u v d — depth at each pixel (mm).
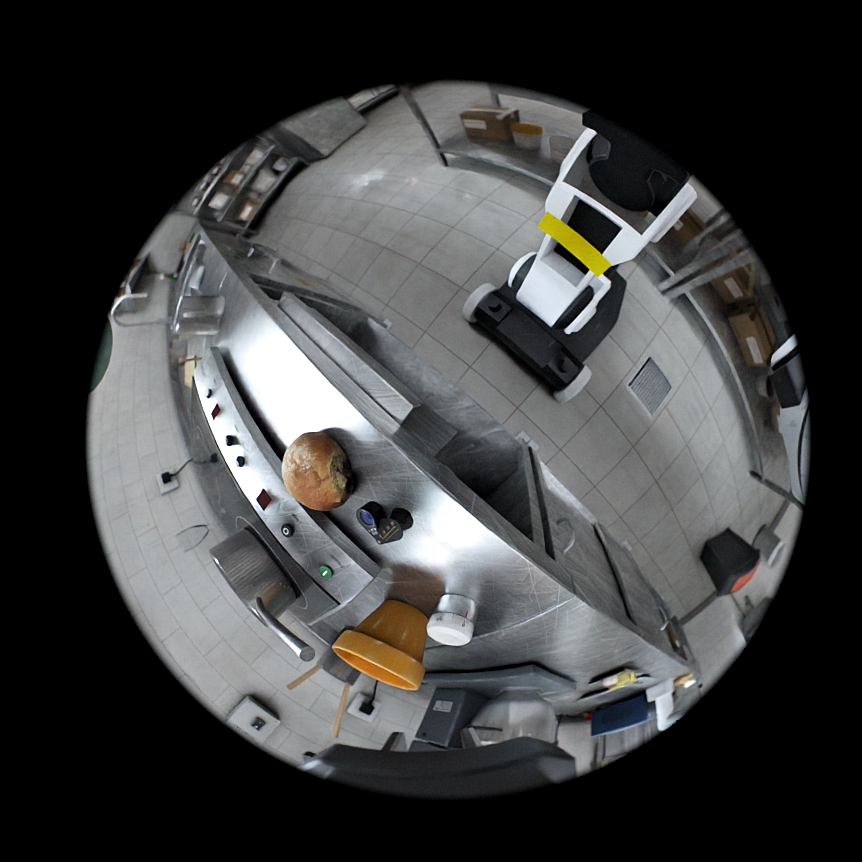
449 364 1079
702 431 726
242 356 285
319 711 208
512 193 699
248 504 250
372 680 392
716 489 728
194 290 258
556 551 358
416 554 262
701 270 360
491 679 286
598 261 216
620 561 658
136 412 263
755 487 533
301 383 249
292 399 260
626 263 661
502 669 300
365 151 699
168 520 276
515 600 242
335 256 1072
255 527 264
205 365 272
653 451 871
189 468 440
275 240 1158
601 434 949
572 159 92
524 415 1041
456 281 955
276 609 232
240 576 202
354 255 1041
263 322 250
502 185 690
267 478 259
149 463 281
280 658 287
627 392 859
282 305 290
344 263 1072
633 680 200
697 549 832
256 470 259
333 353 281
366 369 273
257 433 278
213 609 246
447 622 217
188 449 457
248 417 281
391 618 259
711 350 588
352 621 398
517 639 267
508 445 898
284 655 304
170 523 279
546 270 309
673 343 695
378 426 237
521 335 783
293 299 283
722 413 638
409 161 717
